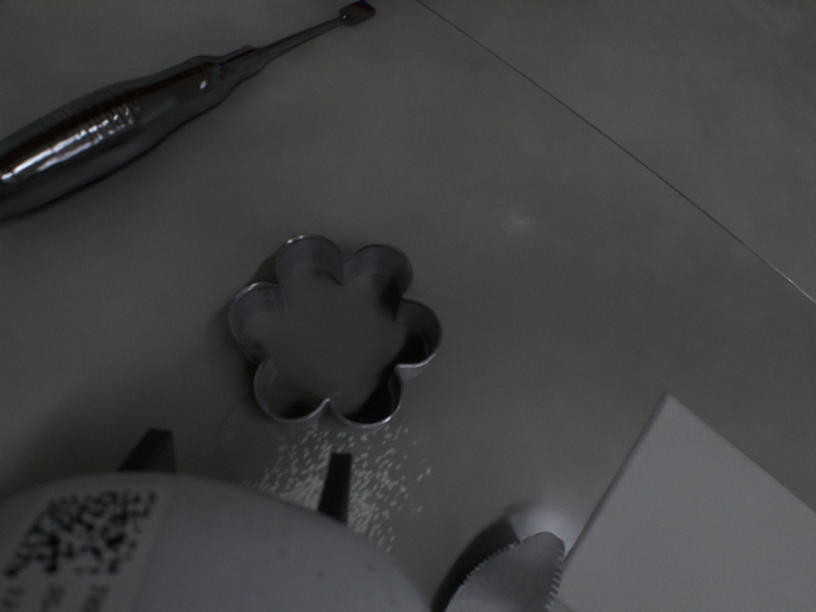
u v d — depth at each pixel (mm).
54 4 233
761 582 187
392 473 184
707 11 294
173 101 201
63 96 216
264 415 185
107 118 185
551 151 240
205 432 180
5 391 174
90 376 180
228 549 59
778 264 238
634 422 202
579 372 206
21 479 166
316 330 197
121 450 174
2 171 170
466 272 214
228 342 191
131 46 230
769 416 211
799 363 221
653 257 229
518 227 224
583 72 260
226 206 209
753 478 201
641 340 214
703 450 202
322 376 192
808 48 298
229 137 220
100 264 194
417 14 258
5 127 208
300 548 63
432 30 256
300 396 189
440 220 220
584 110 252
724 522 193
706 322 222
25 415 173
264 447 181
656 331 217
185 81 202
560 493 189
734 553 190
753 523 194
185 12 240
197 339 190
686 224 237
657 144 251
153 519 60
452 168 230
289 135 224
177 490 66
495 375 201
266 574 57
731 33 290
